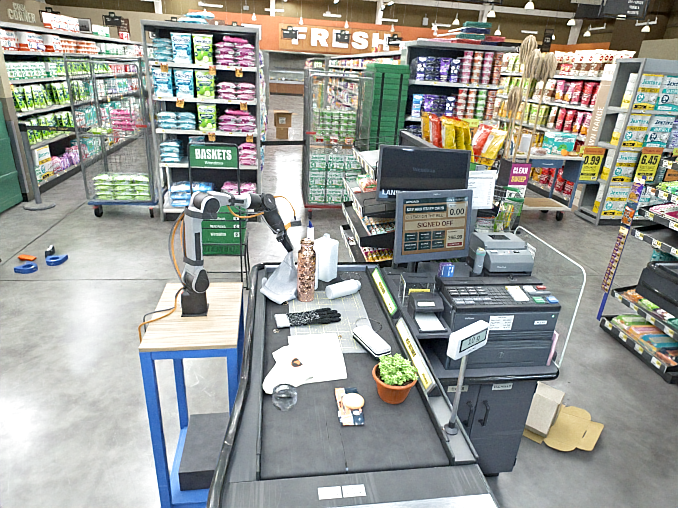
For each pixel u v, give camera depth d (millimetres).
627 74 5682
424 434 1191
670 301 2232
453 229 1888
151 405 1523
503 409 1881
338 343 1549
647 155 5621
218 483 989
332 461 1092
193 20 4496
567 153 5673
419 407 1286
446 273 1845
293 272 1842
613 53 6152
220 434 1941
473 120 5134
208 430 1958
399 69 4977
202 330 1544
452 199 1851
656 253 3109
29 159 5103
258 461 1049
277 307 1762
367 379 1388
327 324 1663
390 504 994
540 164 5618
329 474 1067
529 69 4714
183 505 1749
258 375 1375
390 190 1978
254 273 1975
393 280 2032
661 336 3120
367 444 1148
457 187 1971
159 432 1572
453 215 1871
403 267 2173
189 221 1508
